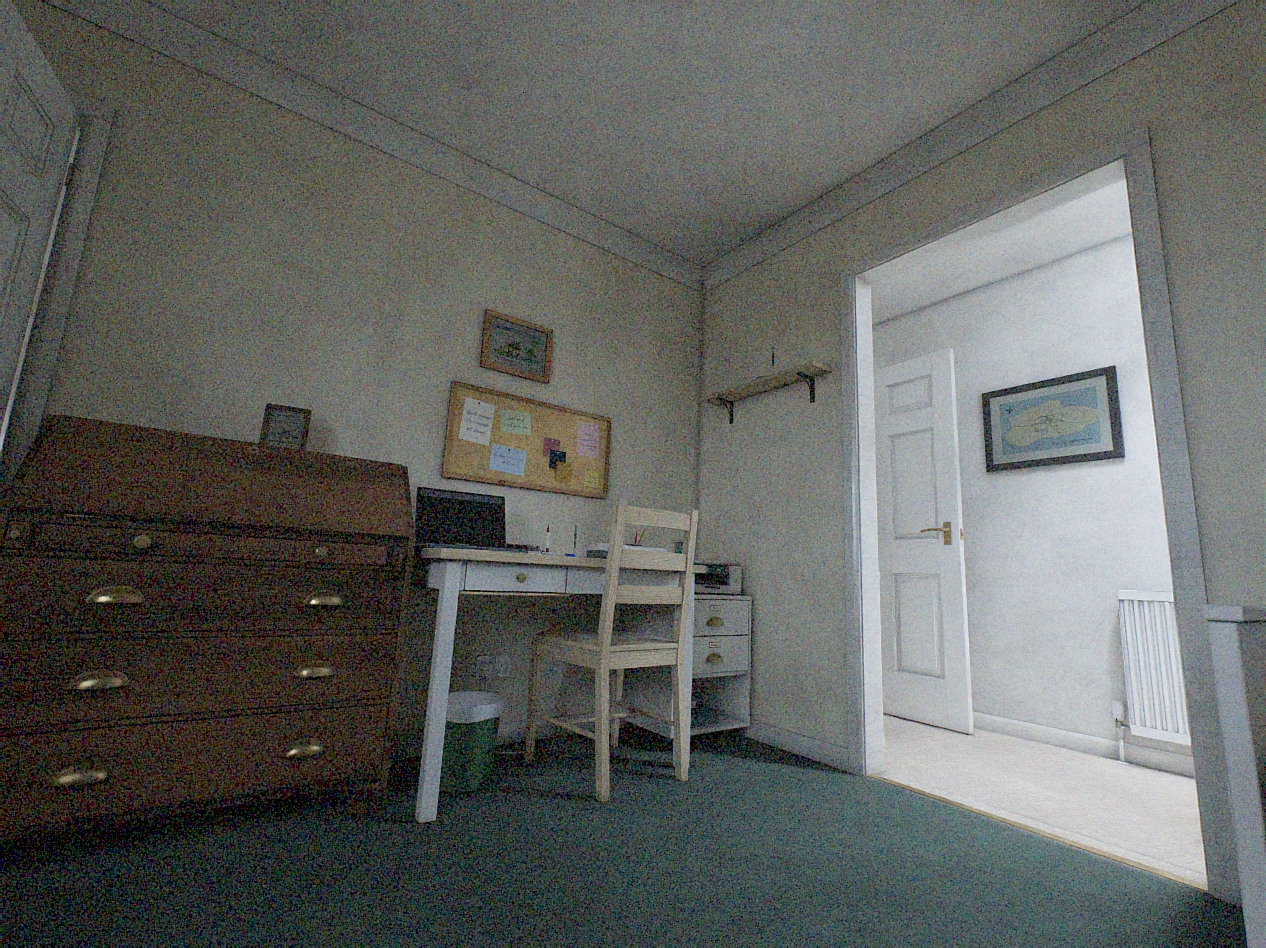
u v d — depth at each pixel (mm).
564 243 2728
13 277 1524
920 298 3376
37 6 1698
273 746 1462
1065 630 2681
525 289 2574
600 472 2687
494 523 2138
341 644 1579
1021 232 2716
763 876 1339
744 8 1718
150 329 1769
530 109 2131
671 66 1924
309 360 2022
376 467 1837
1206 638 1413
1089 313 2782
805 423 2536
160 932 1039
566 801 1724
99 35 1777
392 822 1527
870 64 1882
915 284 3224
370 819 1539
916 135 2166
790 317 2696
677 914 1171
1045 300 2947
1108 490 2624
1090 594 2624
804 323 2621
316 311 2053
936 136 2153
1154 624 2370
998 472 3013
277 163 2033
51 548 1265
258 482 1575
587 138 2260
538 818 1596
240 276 1927
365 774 1578
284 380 1969
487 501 2161
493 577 1736
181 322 1817
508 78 2002
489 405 2394
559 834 1504
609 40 1841
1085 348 2775
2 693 1198
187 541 1407
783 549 2536
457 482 2288
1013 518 2925
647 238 2908
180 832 1417
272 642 1486
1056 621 2714
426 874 1278
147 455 1467
